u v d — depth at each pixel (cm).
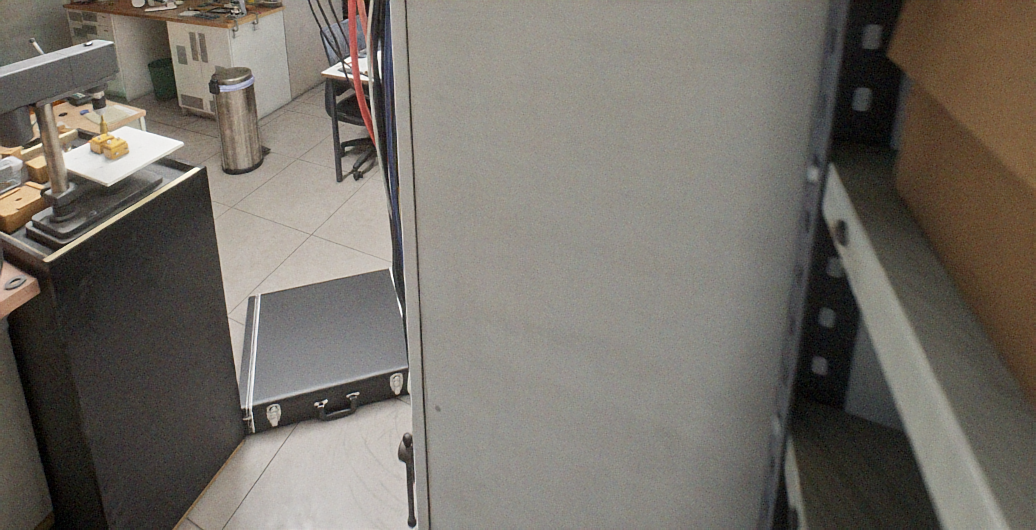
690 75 36.3
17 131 118.9
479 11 42.7
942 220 21.4
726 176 36.7
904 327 18.7
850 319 33.0
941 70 20.0
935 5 21.4
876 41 31.1
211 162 362.6
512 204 45.3
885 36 29.1
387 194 62.5
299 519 156.2
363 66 323.5
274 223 293.8
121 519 138.4
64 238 126.0
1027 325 16.0
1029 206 16.3
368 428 181.3
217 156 370.4
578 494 48.8
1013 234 16.9
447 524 58.1
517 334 48.0
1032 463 14.2
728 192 36.8
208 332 160.7
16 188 144.0
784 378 34.3
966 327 18.4
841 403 34.3
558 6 39.6
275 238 281.3
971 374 16.7
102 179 128.7
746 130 35.4
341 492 162.7
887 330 20.1
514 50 42.0
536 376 48.1
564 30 39.8
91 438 129.4
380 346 199.5
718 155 36.6
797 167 34.5
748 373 39.0
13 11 540.5
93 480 133.0
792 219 35.3
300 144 382.2
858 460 31.4
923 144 23.4
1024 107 15.3
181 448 154.5
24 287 117.1
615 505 47.1
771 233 36.1
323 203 310.3
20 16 546.5
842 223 25.6
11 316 134.5
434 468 57.1
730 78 35.2
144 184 144.9
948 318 18.7
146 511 145.1
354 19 59.5
